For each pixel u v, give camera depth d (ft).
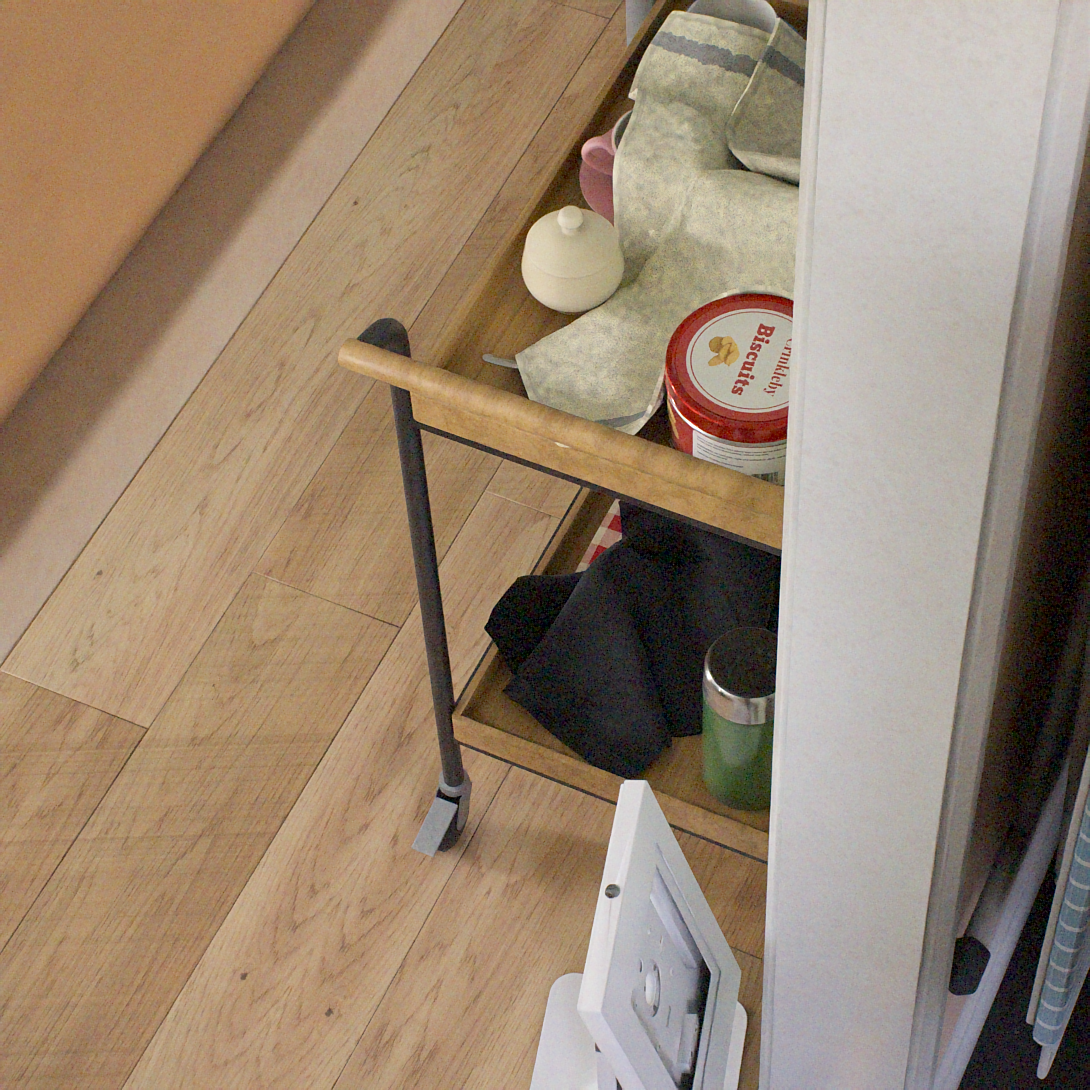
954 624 6.013
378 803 9.612
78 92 1.688
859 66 4.852
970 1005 8.733
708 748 8.607
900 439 5.601
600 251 7.658
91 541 10.343
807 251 5.312
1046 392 5.954
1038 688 7.743
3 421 1.737
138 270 1.810
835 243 5.233
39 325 1.739
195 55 1.812
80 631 10.102
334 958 9.265
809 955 7.499
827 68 4.890
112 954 9.315
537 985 9.173
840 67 4.874
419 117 11.584
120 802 9.663
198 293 1.800
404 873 9.444
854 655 6.281
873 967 7.386
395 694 9.877
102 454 1.744
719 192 7.696
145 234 1.828
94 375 1.758
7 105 1.618
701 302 7.771
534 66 11.733
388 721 9.810
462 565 10.201
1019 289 5.130
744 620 9.044
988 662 6.163
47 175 1.687
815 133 5.053
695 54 8.123
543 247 7.667
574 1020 9.065
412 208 11.280
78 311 1.780
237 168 1.861
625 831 7.752
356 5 1.949
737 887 9.357
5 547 1.681
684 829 8.828
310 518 10.361
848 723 6.514
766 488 6.892
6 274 1.681
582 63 11.735
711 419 7.225
